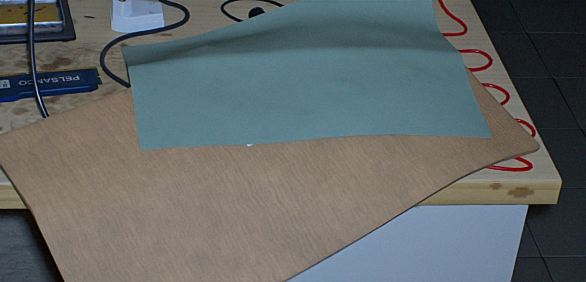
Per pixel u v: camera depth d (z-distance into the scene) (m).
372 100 1.029
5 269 1.781
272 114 1.012
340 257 1.057
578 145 2.457
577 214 2.261
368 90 1.037
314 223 0.976
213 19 1.202
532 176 1.016
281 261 0.967
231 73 1.043
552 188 1.018
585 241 2.194
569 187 2.333
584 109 2.575
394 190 0.988
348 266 1.064
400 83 1.052
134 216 0.945
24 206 0.968
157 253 0.947
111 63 1.117
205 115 1.003
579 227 2.228
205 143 0.981
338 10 1.151
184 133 0.986
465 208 1.042
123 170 0.958
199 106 1.011
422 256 1.067
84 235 0.930
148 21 1.167
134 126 0.986
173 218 0.953
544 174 1.020
